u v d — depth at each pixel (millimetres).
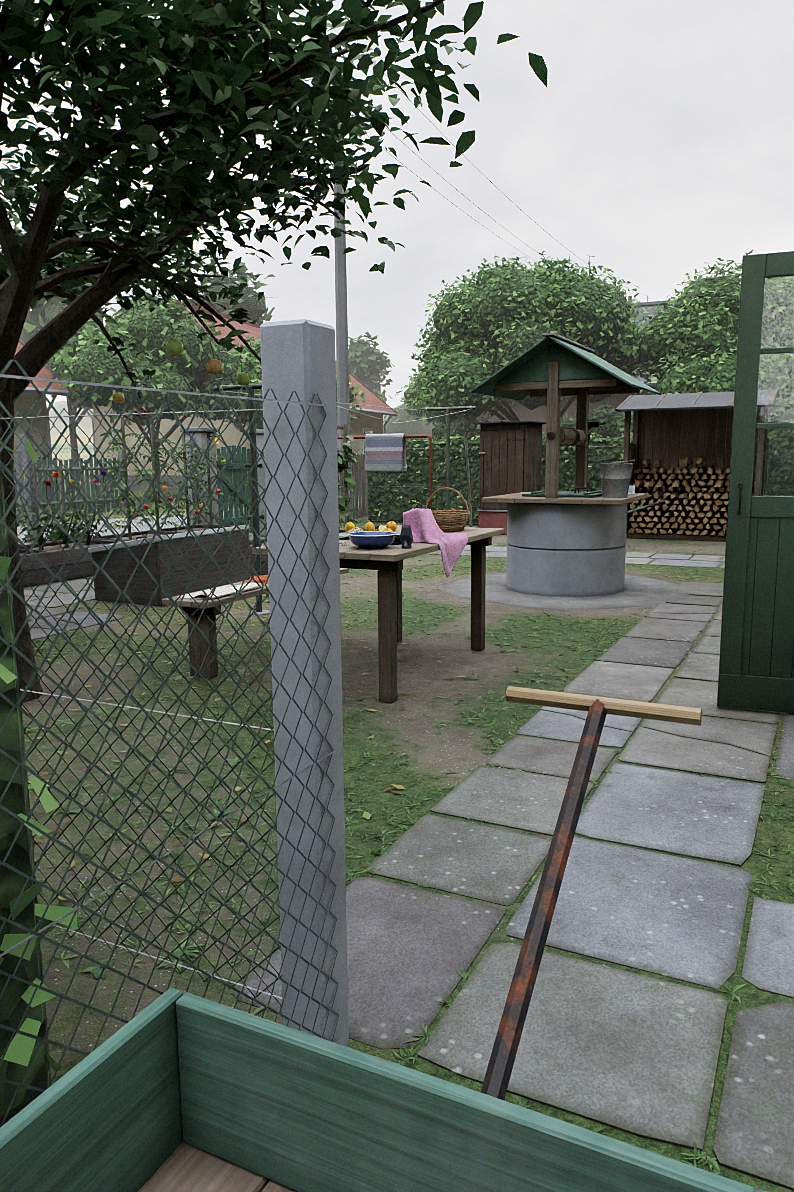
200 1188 923
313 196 4534
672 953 2075
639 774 3224
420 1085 824
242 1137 938
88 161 3081
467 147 2825
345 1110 867
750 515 3849
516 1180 789
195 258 3602
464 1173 814
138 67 3544
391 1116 842
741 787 3090
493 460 12588
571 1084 1647
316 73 3019
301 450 1471
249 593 4785
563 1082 1653
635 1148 747
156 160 3923
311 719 1547
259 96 2933
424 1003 1895
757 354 3737
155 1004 946
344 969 1702
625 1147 748
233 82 2704
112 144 3041
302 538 1497
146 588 6932
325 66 2665
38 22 3175
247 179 3230
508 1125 784
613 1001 1893
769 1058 1715
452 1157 817
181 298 3641
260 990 1844
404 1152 842
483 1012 1859
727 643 3969
